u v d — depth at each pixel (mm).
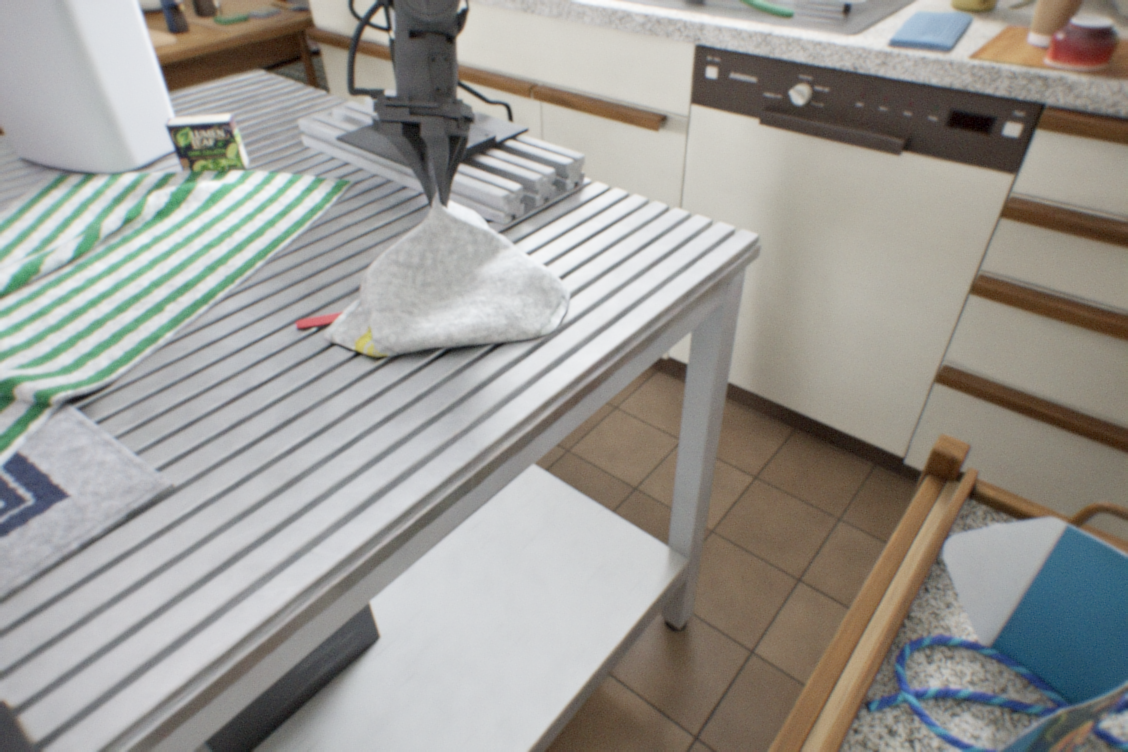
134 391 683
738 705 1284
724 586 1471
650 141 1580
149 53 1045
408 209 967
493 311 734
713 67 1399
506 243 809
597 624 1148
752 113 1397
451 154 726
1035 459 1396
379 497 586
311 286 821
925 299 1371
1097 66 1067
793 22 1323
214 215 953
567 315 767
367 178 1051
